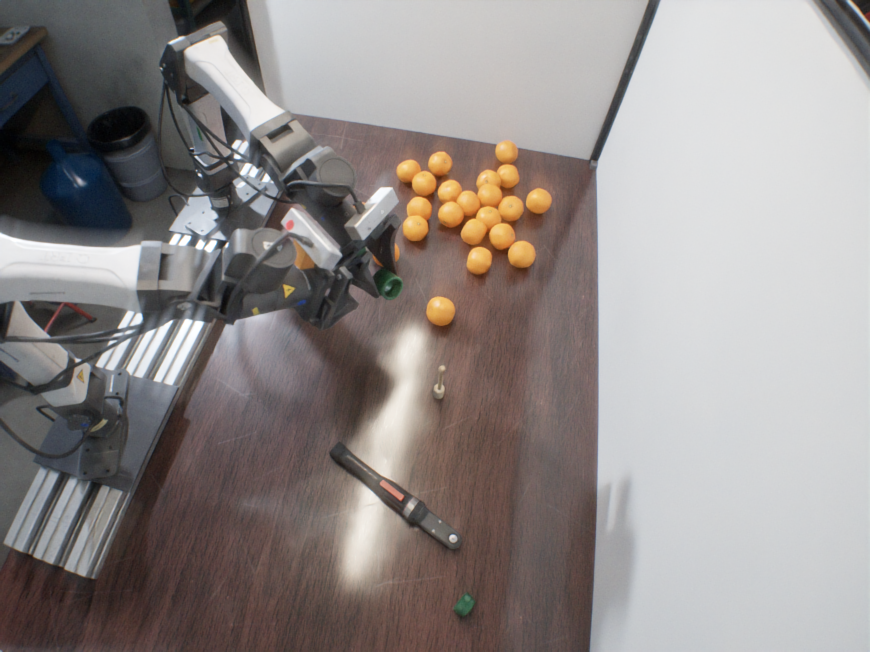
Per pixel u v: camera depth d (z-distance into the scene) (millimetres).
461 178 1262
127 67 1916
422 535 789
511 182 1209
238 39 3080
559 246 1145
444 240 1143
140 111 2045
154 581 730
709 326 566
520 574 760
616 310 927
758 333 463
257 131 687
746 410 459
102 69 1942
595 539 792
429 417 901
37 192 2264
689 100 732
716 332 547
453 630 713
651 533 602
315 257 589
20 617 678
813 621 304
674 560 529
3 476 1517
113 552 749
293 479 831
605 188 1173
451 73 1200
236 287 522
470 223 1099
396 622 717
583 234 1169
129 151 1992
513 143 1266
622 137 1095
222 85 695
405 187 1237
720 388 515
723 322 535
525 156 1320
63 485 790
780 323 430
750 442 441
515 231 1166
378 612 724
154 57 1856
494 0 1034
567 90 1173
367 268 747
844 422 327
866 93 344
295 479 831
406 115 1326
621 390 820
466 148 1330
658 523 590
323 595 734
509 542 787
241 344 972
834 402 342
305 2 1116
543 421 905
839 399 338
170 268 540
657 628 525
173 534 771
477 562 769
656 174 836
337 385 930
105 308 1906
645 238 840
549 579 756
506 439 883
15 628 668
